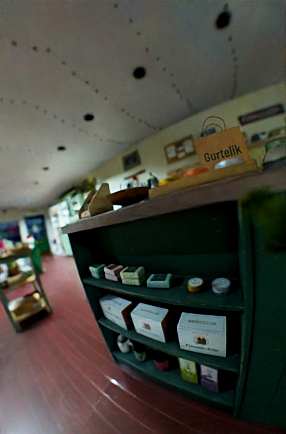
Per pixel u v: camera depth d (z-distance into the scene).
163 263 0.496
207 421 0.282
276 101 1.275
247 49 0.805
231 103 1.611
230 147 0.412
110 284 0.503
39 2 0.328
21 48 0.532
